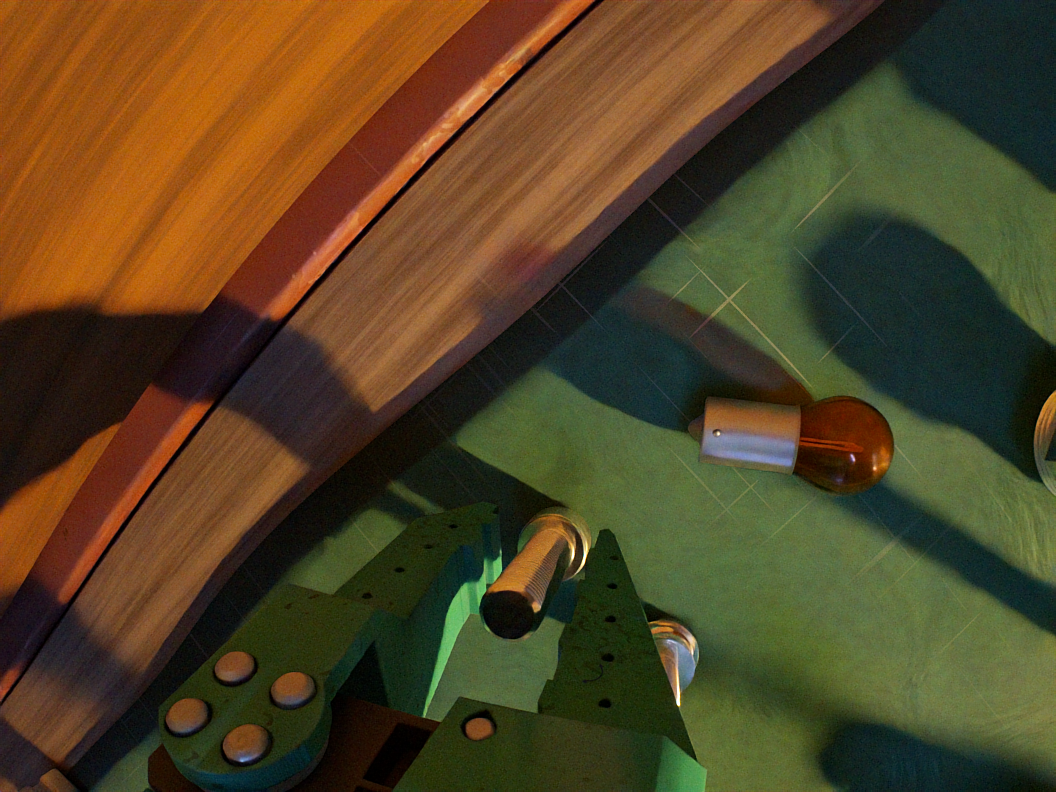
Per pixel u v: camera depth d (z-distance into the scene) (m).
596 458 0.152
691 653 0.143
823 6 0.140
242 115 0.112
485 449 0.158
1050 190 0.126
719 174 0.146
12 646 0.200
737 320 0.145
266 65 0.106
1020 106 0.127
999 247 0.129
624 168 0.152
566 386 0.154
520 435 0.156
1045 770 0.124
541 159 0.157
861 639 0.137
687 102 0.149
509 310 0.159
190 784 0.061
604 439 0.152
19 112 0.073
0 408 0.114
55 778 0.195
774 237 0.143
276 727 0.063
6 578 0.163
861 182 0.138
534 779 0.061
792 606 0.141
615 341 0.151
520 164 0.158
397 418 0.165
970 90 0.130
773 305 0.143
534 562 0.115
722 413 0.131
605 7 0.153
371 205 0.165
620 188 0.153
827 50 0.139
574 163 0.155
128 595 0.189
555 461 0.154
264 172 0.130
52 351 0.117
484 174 0.160
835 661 0.139
